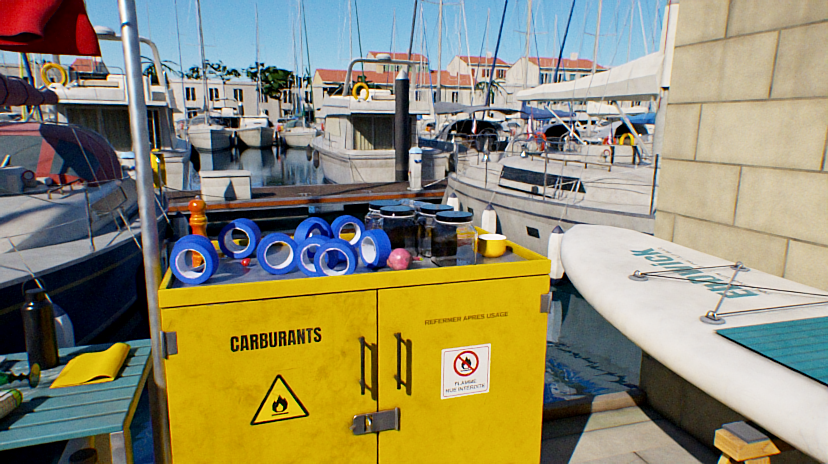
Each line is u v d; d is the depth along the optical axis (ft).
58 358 5.493
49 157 20.944
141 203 5.026
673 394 8.226
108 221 20.148
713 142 7.298
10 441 4.241
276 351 4.761
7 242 15.078
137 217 21.839
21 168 18.744
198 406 4.649
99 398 4.856
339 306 4.857
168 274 4.824
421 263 5.608
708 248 7.461
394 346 5.099
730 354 4.060
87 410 4.662
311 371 4.896
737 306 4.919
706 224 7.470
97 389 5.023
